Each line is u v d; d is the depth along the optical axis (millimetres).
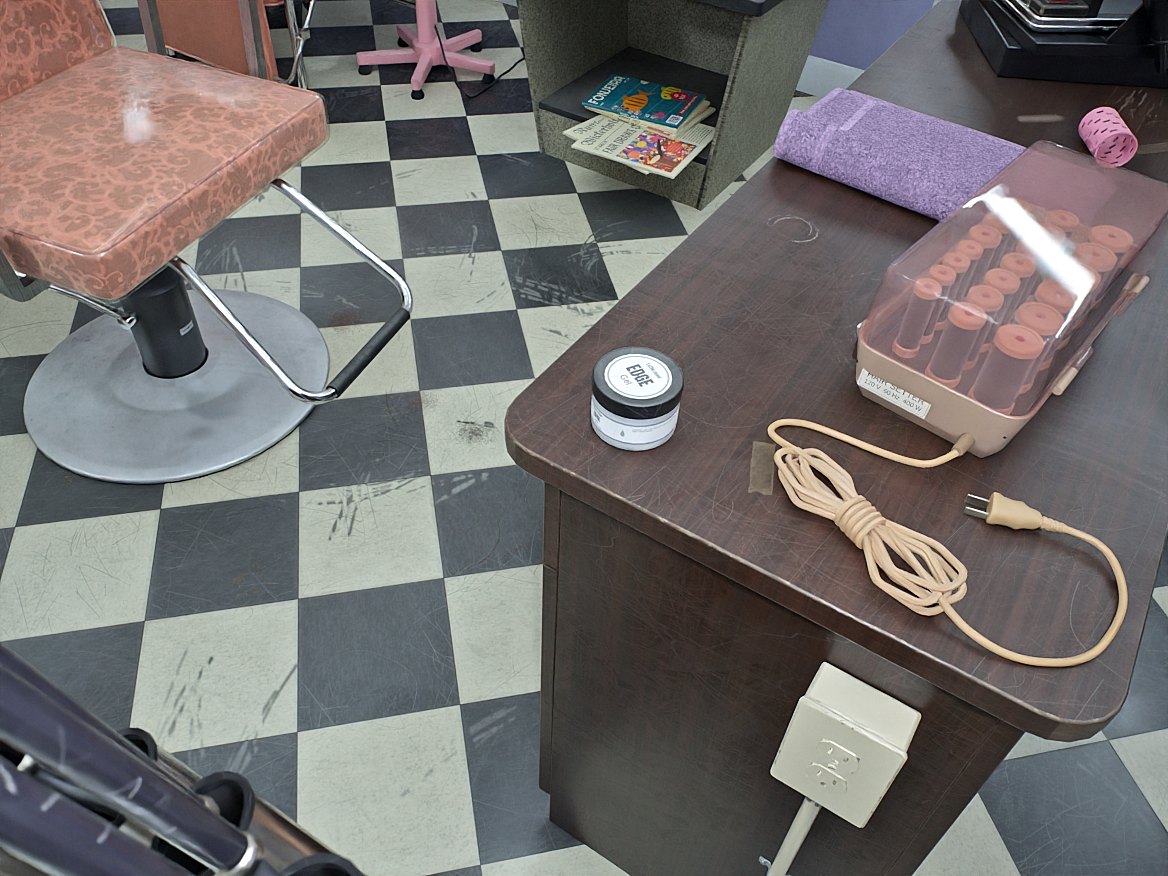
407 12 3249
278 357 1875
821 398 773
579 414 747
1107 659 603
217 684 1386
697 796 975
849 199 1004
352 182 2423
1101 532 681
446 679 1407
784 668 755
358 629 1464
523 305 2078
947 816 750
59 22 1590
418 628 1469
